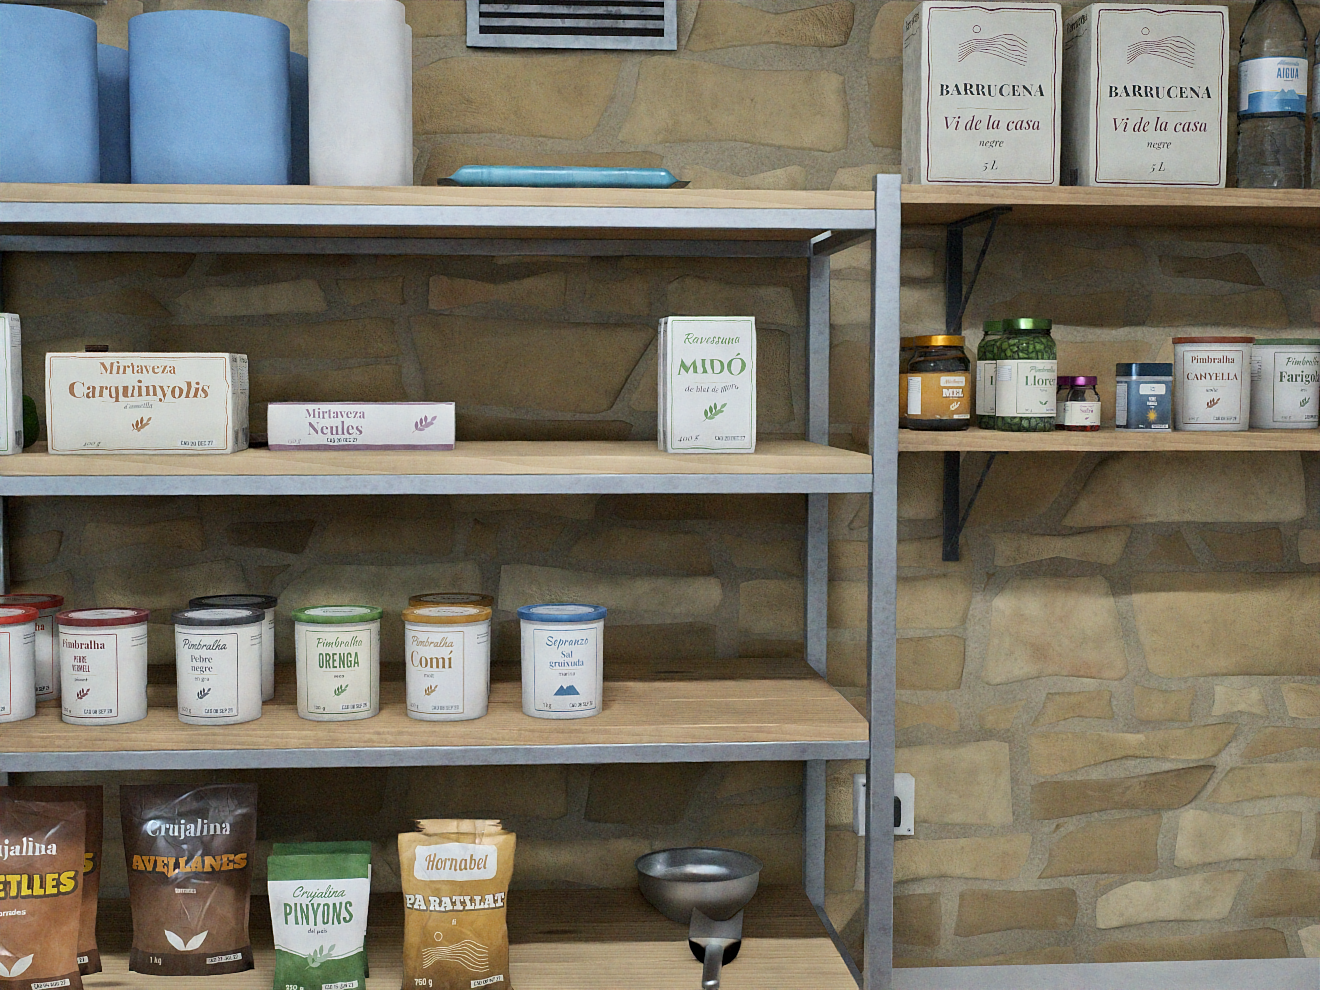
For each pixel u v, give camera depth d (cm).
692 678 239.6
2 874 209.2
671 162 254.0
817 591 254.7
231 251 245.3
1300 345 246.6
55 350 248.0
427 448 216.7
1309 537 264.5
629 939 234.3
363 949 218.8
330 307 251.7
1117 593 263.6
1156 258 260.5
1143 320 261.0
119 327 249.6
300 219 199.9
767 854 261.0
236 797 220.7
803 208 204.3
